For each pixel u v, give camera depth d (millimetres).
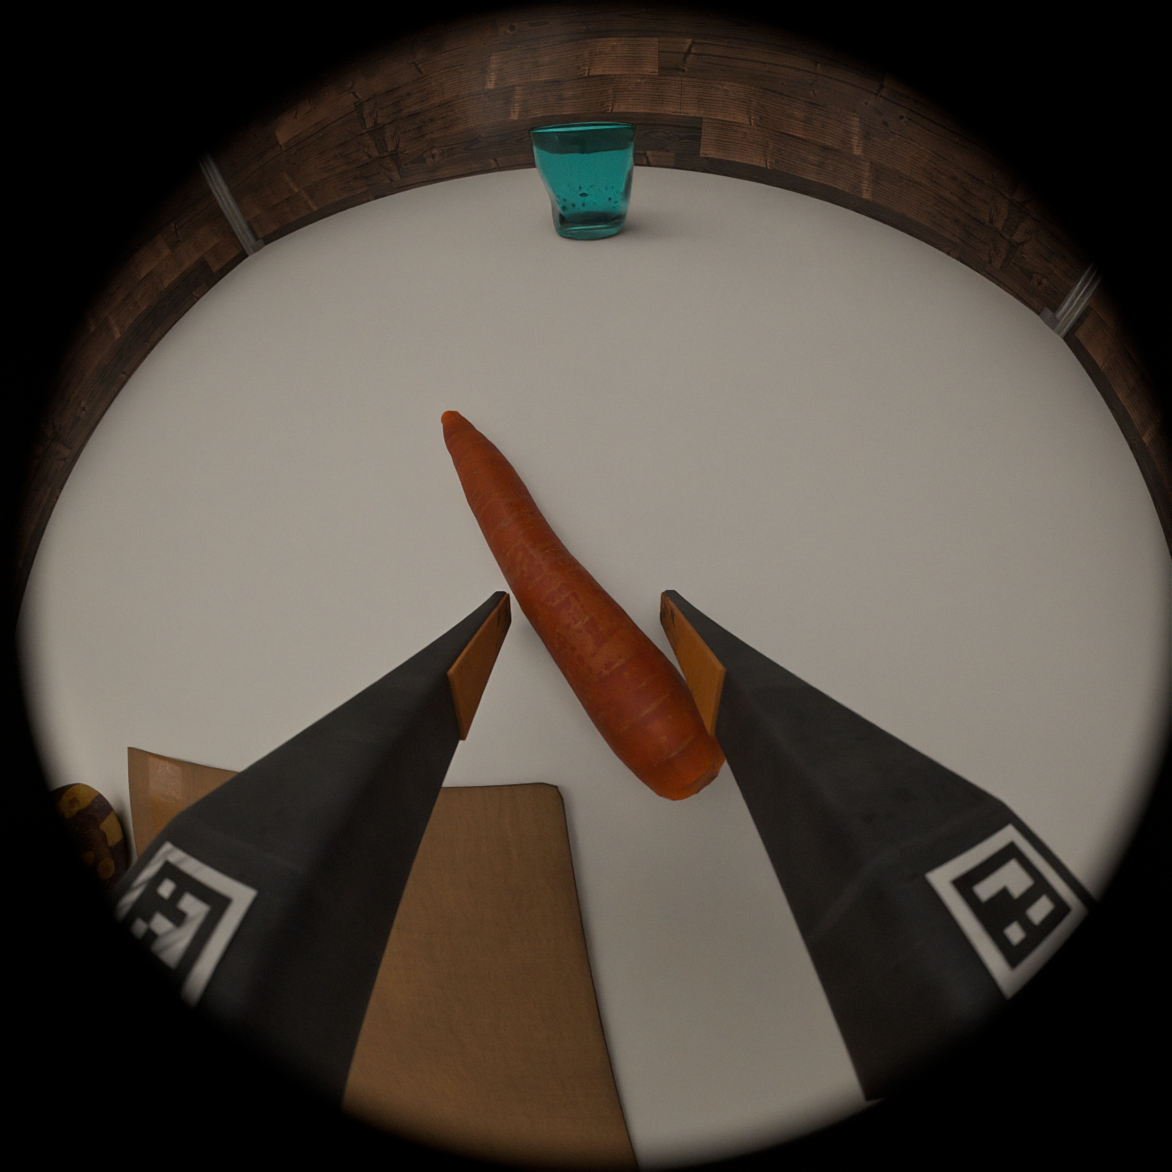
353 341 203
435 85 232
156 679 121
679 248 230
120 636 132
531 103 285
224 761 109
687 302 195
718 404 161
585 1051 68
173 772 100
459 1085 57
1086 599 116
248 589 138
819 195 337
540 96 272
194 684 121
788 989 76
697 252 227
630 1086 62
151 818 89
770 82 188
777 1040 66
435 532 142
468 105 281
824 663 118
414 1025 69
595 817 105
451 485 150
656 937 89
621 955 87
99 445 259
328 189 404
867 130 200
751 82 198
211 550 148
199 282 414
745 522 138
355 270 266
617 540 137
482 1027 71
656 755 87
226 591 138
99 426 302
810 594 127
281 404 186
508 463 133
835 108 190
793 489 143
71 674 120
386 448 160
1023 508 139
